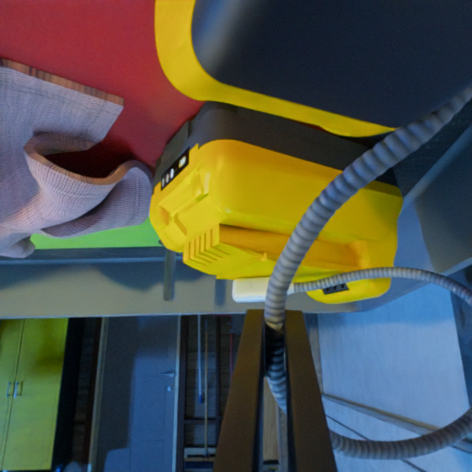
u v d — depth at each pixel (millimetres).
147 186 238
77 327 4672
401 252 308
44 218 204
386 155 73
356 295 219
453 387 530
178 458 4402
